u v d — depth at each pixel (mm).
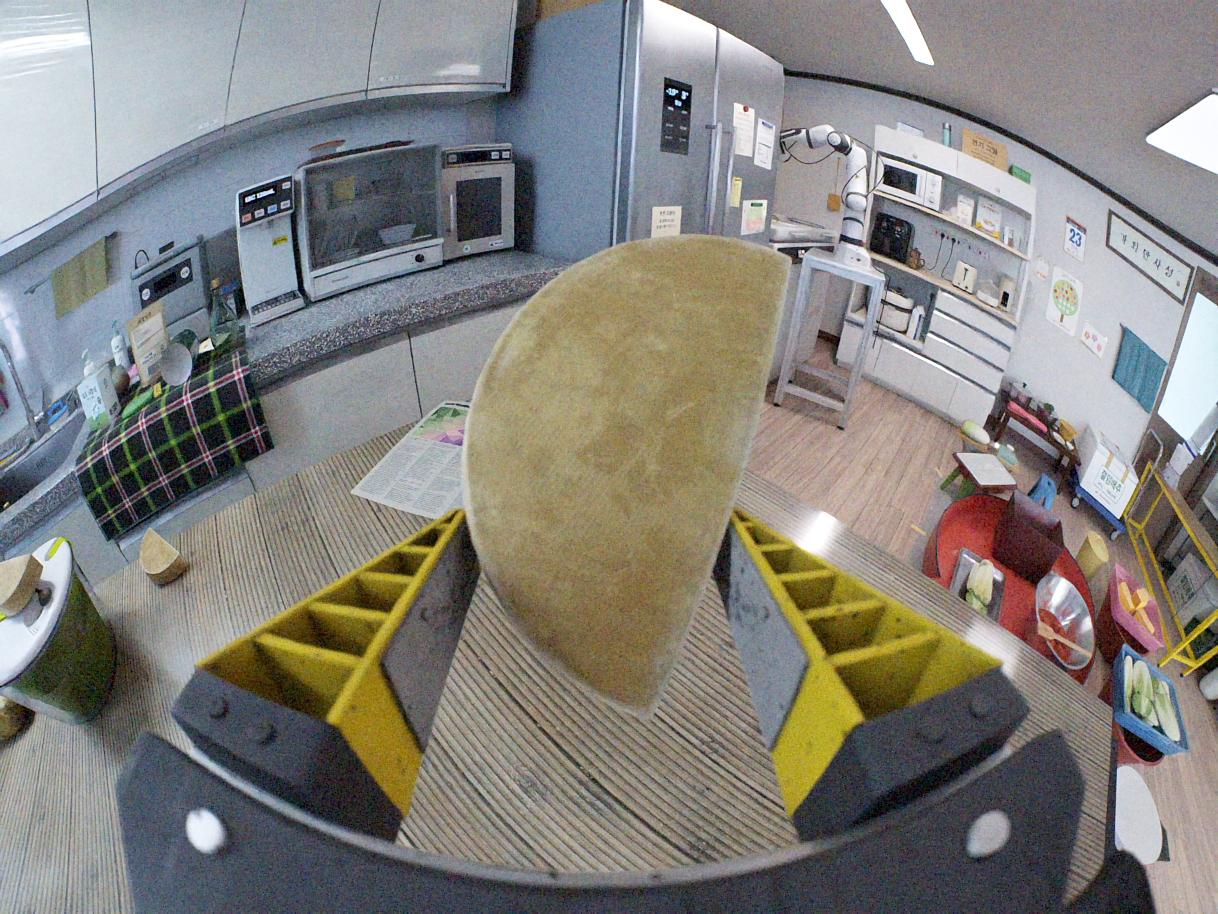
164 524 664
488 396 109
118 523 516
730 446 107
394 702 60
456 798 284
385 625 64
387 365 1019
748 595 88
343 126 1049
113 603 303
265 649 54
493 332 1204
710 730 355
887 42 1124
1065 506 1706
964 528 1610
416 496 593
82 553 421
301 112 736
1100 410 1566
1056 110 615
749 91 1247
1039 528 1383
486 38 954
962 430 1998
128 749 151
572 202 1333
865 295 2864
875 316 1856
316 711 59
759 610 80
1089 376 1599
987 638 394
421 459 660
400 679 62
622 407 109
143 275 594
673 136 1144
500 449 105
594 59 998
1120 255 975
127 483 529
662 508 102
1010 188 1425
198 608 373
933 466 2006
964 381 2209
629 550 99
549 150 1300
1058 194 1264
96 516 450
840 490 1828
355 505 568
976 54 695
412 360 1073
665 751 338
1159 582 900
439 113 1271
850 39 1307
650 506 102
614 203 1235
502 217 1347
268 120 668
